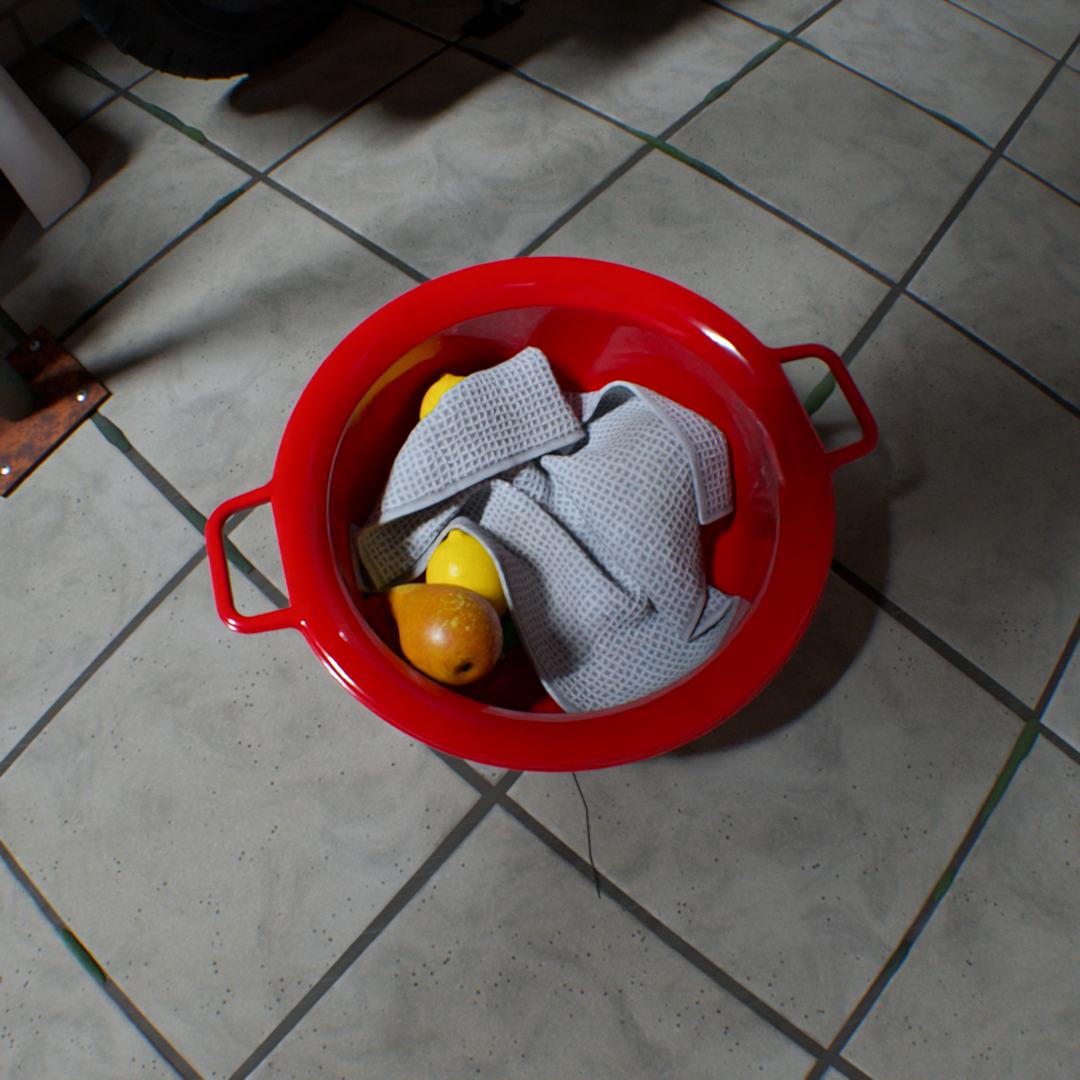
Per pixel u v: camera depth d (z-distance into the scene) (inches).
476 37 35.70
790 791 21.93
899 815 21.54
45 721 22.88
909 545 24.96
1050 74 35.89
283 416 27.05
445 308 23.01
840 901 20.64
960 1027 19.06
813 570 19.37
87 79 35.73
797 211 30.77
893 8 37.63
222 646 23.81
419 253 29.82
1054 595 24.19
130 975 19.89
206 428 26.92
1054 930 19.96
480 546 22.29
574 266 23.22
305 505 20.44
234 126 33.40
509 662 23.39
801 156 32.14
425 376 24.60
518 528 24.17
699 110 33.43
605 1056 19.16
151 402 27.40
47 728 22.71
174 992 19.76
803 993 19.68
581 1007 19.71
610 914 20.71
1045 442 26.50
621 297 23.15
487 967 20.16
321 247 30.11
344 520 23.03
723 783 22.08
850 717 22.73
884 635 23.71
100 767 22.27
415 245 29.99
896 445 26.42
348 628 19.16
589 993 19.86
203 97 34.45
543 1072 19.01
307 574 19.53
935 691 22.96
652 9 36.76
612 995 19.83
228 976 20.00
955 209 31.19
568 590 23.75
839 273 29.50
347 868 21.28
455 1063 19.12
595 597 23.13
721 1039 19.27
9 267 30.49
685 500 23.17
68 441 26.86
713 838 21.48
